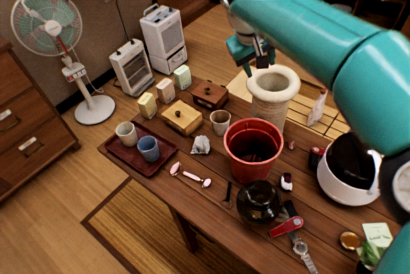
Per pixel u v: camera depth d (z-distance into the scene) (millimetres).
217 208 822
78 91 2195
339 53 274
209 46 2592
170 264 1424
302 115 1418
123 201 1665
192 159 936
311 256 720
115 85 2326
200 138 941
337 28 285
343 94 270
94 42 2113
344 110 275
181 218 1085
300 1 332
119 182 1749
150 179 900
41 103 1554
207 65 2417
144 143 929
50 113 1626
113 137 996
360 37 266
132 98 2223
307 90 2140
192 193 858
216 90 1052
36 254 1503
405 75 232
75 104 2228
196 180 885
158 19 2037
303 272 699
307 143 943
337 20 291
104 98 2196
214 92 1046
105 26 2123
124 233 1542
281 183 823
